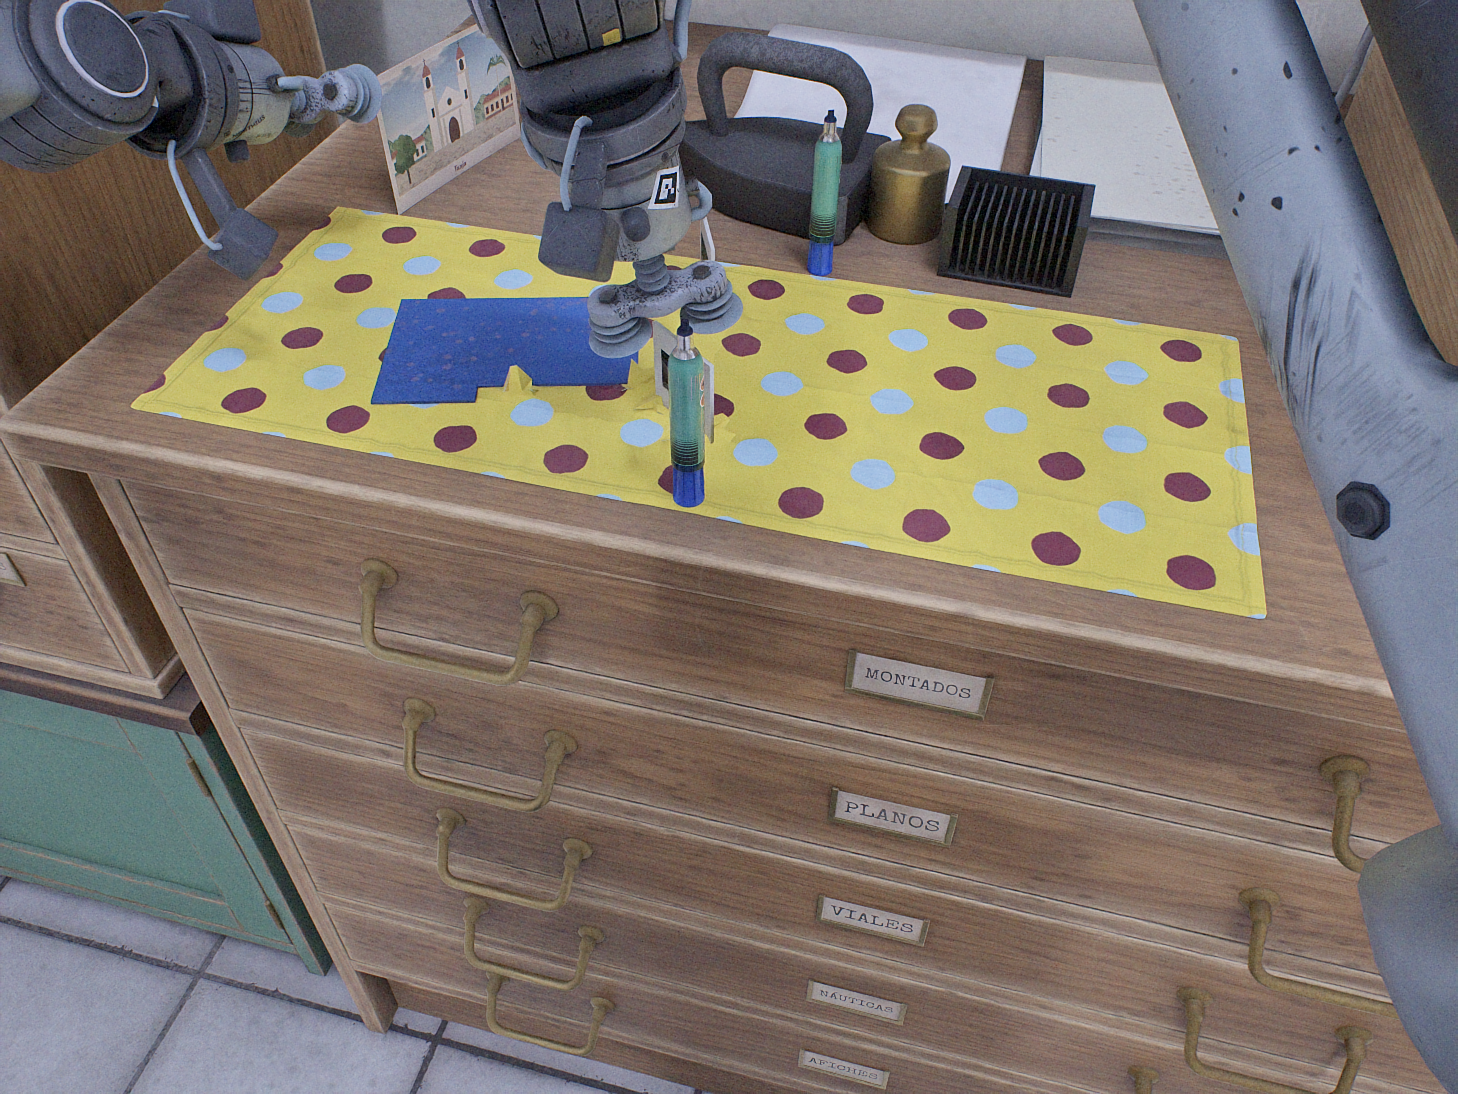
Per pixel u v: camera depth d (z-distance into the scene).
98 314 0.795
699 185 0.525
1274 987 0.660
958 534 0.576
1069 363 0.682
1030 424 0.640
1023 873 0.714
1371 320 0.110
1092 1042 0.839
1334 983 0.710
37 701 0.986
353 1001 1.245
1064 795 0.651
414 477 0.603
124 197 0.799
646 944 0.914
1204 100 0.119
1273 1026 0.762
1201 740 0.592
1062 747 0.623
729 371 0.673
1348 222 0.111
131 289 0.821
